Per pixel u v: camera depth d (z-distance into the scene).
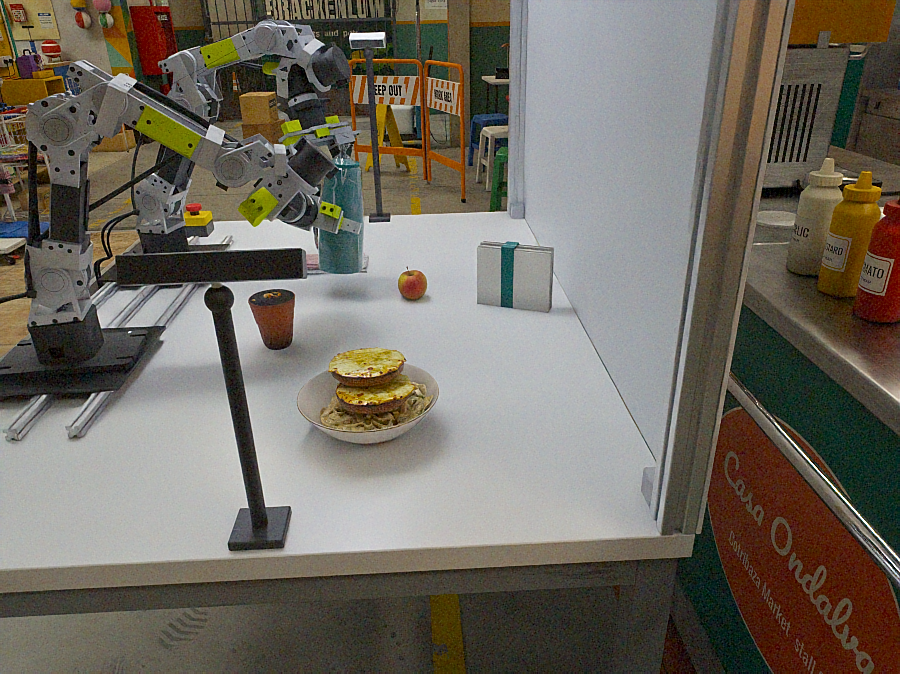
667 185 0.803
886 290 0.883
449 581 0.787
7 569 0.737
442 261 1.605
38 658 1.556
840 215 0.949
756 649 1.134
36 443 0.953
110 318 1.345
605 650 1.540
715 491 1.262
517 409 1.005
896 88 3.437
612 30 0.999
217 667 1.523
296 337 1.246
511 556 0.761
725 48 0.551
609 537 0.759
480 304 1.366
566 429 0.955
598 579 0.796
